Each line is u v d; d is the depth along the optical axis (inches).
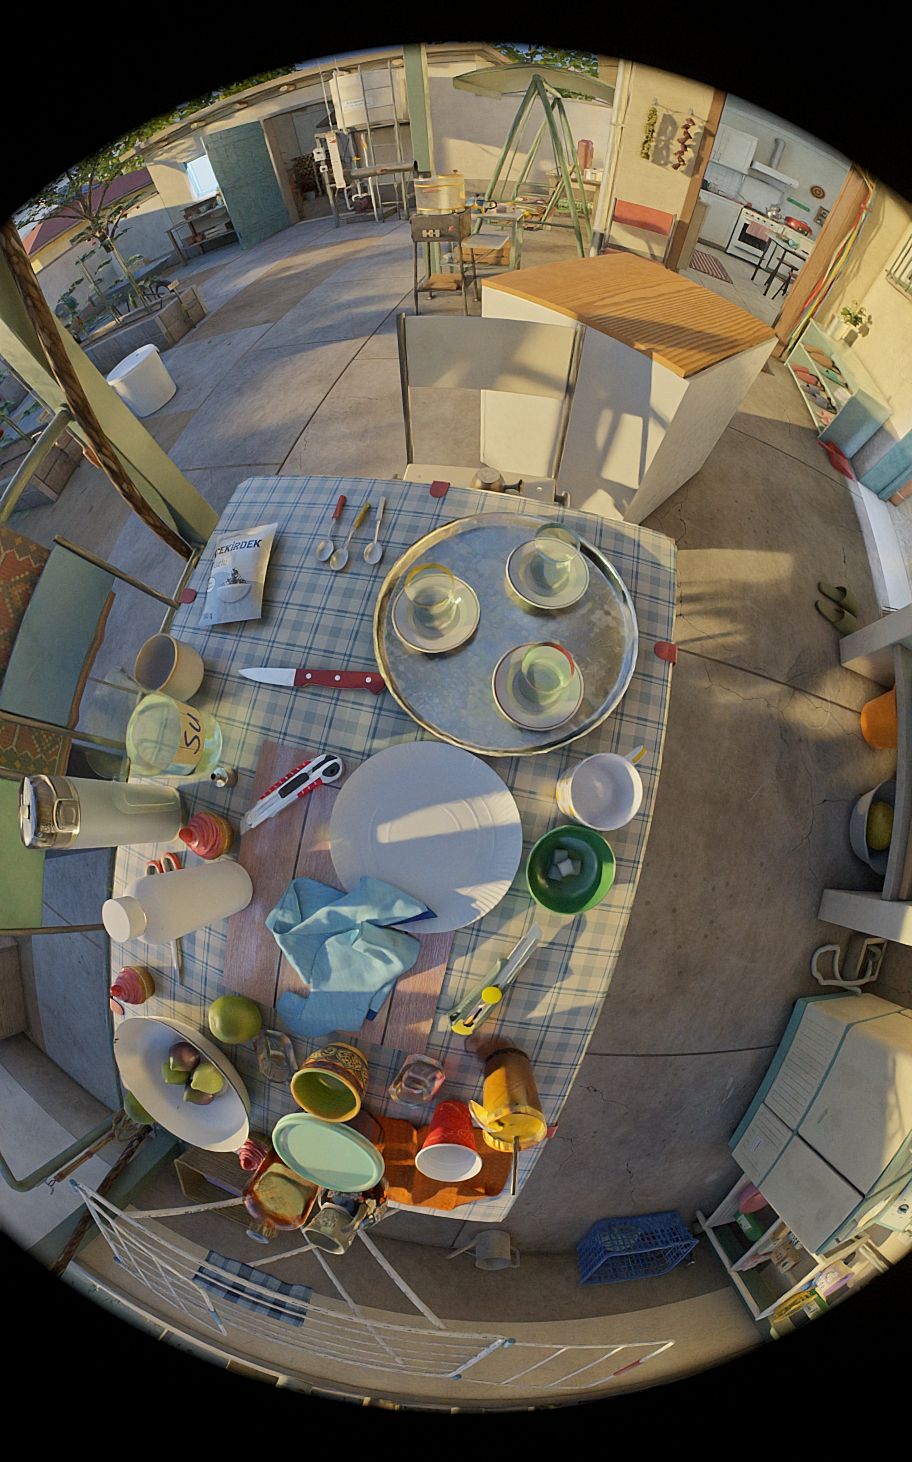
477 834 18.99
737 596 52.17
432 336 24.17
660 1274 22.23
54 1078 35.14
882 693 49.17
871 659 44.41
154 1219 19.36
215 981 17.85
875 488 55.62
